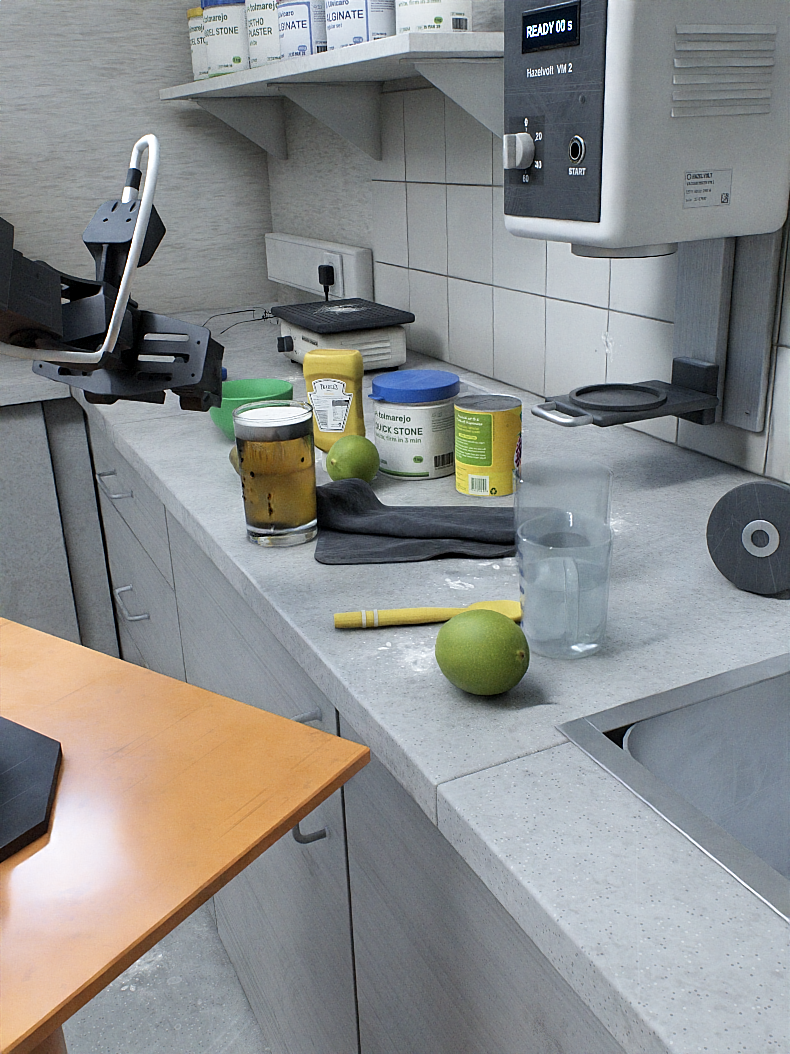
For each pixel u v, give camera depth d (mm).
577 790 634
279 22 1732
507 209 1100
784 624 832
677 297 1228
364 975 938
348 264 2050
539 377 1560
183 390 770
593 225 976
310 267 2240
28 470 1872
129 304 751
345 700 775
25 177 2262
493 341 1666
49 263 2338
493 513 1090
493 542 1011
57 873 568
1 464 1848
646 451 1287
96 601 2029
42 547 1927
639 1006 477
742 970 495
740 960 501
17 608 1942
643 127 937
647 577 929
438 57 1335
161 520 1412
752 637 813
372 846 847
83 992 492
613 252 1040
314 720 930
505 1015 665
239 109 2270
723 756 752
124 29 2258
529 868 569
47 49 2204
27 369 1918
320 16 1695
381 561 982
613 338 1377
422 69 1342
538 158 1031
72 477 1933
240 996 1641
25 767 651
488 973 678
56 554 1943
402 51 1243
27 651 821
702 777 748
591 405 1109
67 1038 1576
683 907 536
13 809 610
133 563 1704
